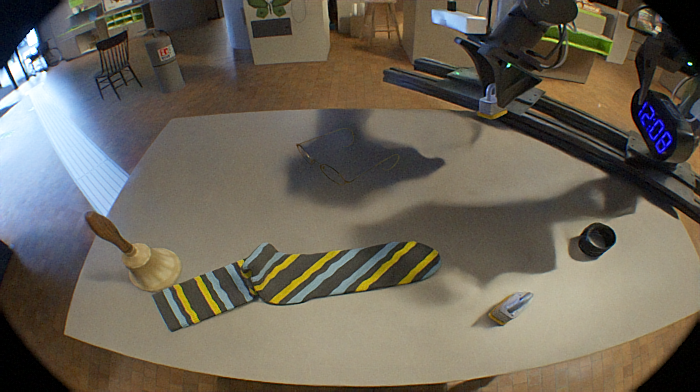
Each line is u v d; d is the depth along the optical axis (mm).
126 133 1921
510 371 276
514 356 290
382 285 368
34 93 3259
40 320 875
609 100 2288
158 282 357
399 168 523
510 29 323
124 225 440
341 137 586
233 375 282
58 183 1566
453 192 483
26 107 2824
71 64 4184
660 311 292
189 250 410
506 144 571
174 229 437
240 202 475
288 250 413
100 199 1452
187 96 2255
